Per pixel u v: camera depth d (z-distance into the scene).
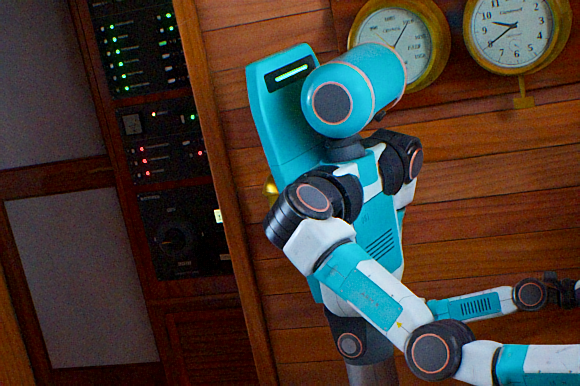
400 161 2.246
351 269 1.971
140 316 4.859
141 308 4.842
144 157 3.819
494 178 2.448
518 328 2.558
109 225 4.741
